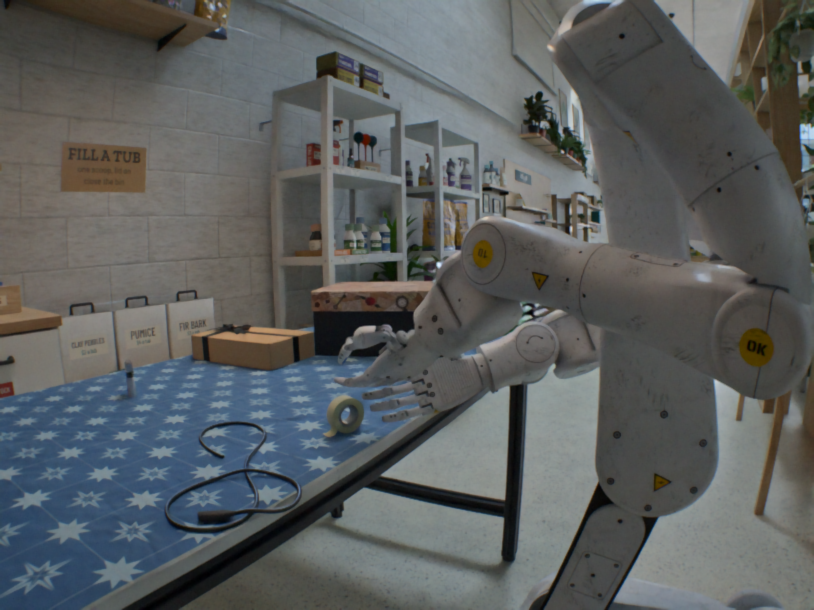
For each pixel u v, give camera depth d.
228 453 0.660
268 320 2.661
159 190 2.021
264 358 1.146
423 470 2.325
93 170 1.717
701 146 0.313
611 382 0.545
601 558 0.598
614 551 0.588
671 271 0.386
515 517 1.516
